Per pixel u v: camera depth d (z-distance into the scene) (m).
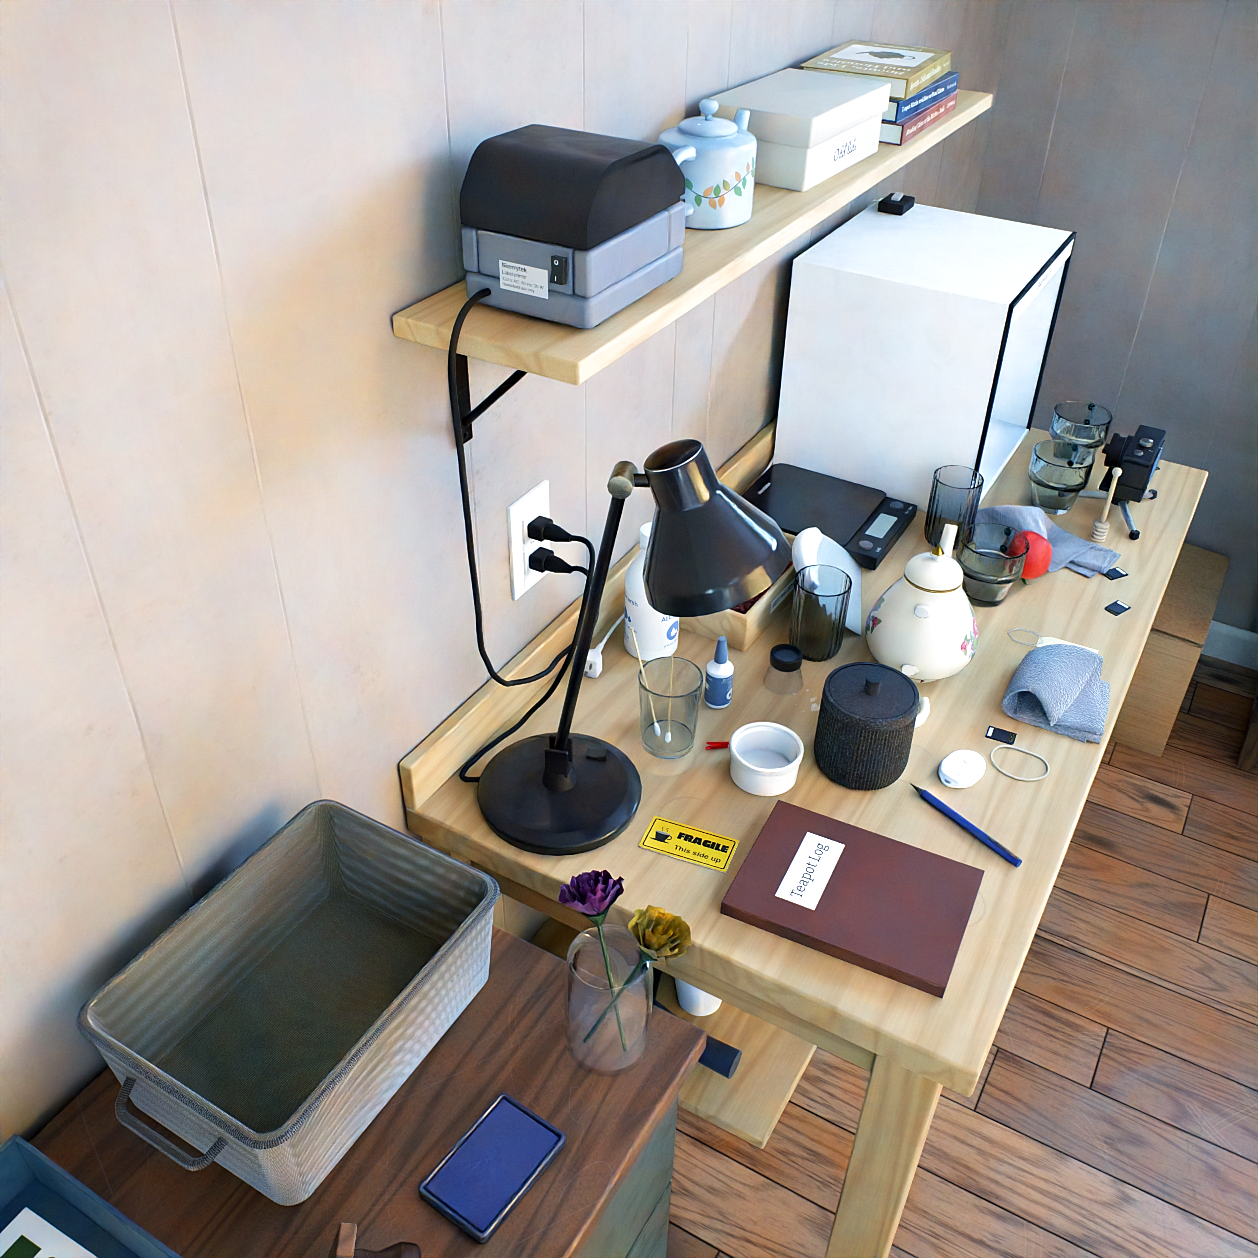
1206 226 2.236
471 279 0.938
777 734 1.249
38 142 0.640
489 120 0.974
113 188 0.690
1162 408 2.455
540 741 1.249
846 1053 1.116
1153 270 2.326
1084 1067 1.819
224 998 0.949
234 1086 0.892
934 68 1.439
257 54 0.749
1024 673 1.326
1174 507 1.704
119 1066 0.825
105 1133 0.865
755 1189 1.657
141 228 0.716
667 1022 0.951
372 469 0.986
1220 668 2.634
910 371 1.582
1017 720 1.318
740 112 1.171
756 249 1.086
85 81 0.652
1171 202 2.246
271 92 0.768
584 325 0.905
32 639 0.741
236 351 0.815
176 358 0.771
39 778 0.781
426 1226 0.814
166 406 0.776
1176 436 2.470
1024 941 1.071
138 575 0.801
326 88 0.809
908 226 1.709
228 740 0.936
